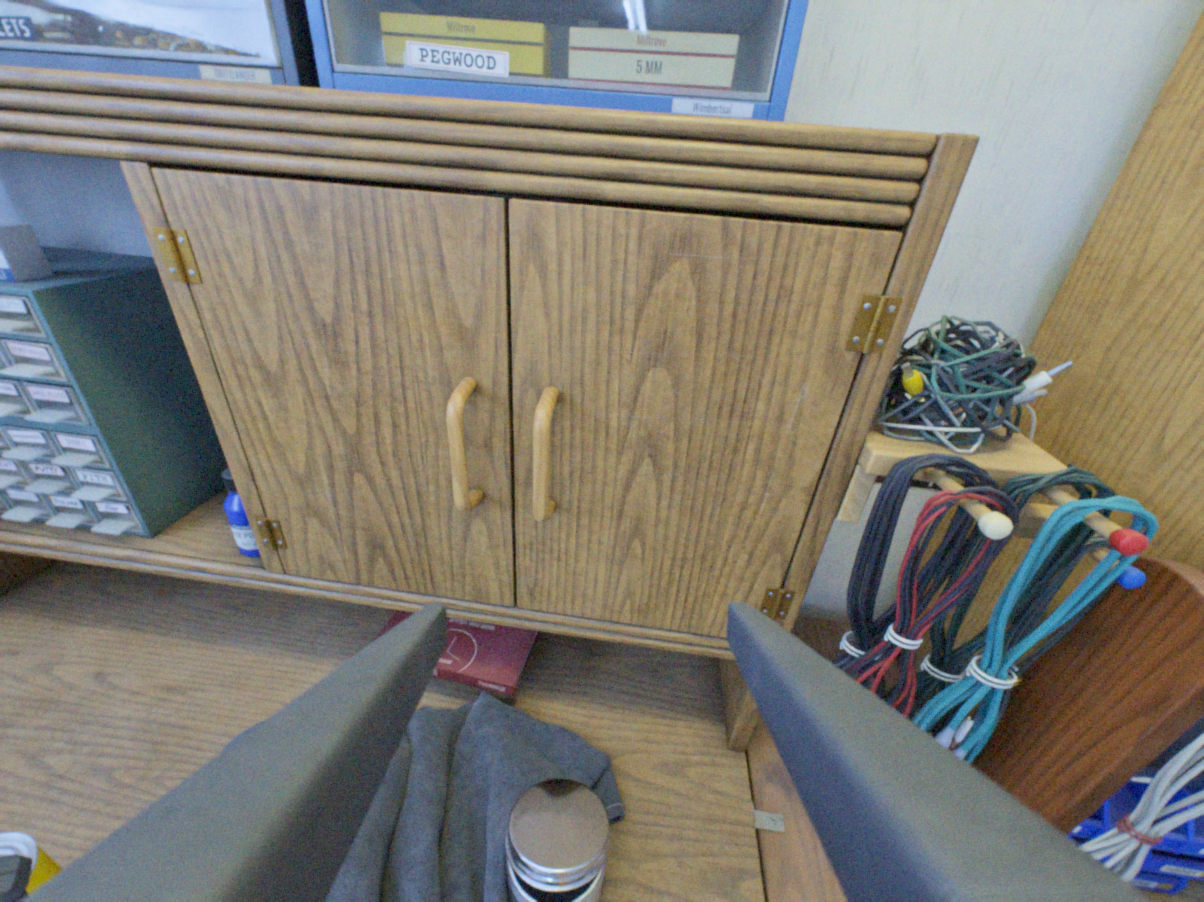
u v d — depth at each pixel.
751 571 0.454
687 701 0.643
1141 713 0.360
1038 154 0.515
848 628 0.797
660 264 0.334
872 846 0.056
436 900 0.396
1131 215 0.468
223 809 0.054
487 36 0.333
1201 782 0.541
